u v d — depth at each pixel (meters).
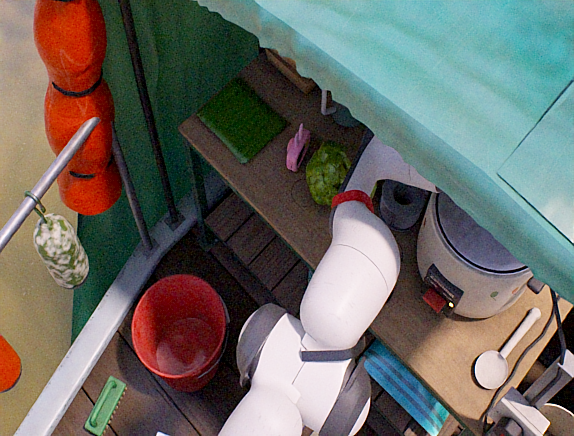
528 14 0.945
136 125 1.814
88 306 2.300
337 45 0.890
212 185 2.223
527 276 1.299
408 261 1.533
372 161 1.102
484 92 0.847
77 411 1.936
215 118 1.710
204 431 1.908
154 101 1.767
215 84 2.089
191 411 1.934
